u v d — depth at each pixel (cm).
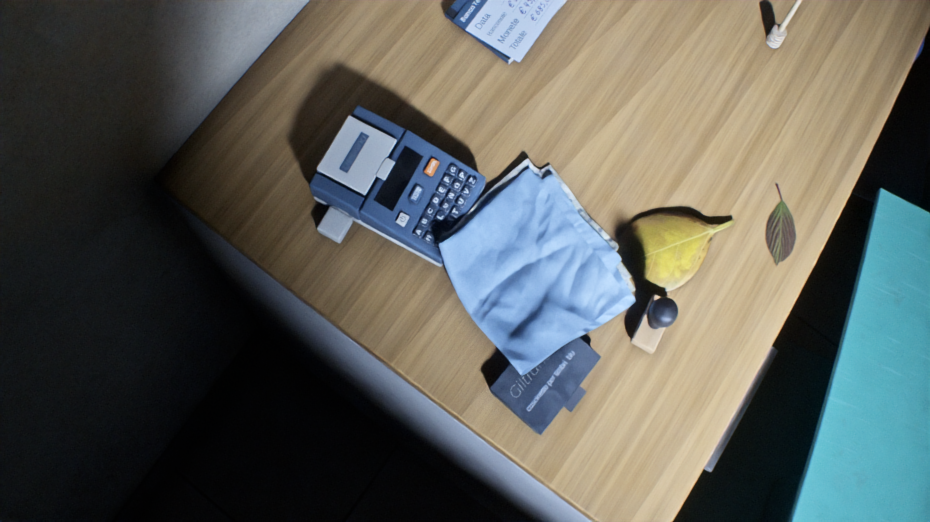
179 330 126.1
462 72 101.3
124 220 95.2
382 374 99.4
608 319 91.9
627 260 94.0
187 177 95.9
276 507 155.7
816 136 100.5
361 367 106.8
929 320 95.0
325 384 163.4
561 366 88.8
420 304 92.1
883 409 91.5
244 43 96.6
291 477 157.5
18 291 83.8
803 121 101.0
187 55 87.8
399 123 98.9
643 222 95.3
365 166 91.9
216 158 96.7
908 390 92.3
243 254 95.3
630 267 93.7
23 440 101.0
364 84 100.4
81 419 112.7
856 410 91.4
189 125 96.3
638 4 105.4
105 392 115.0
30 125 71.8
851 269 174.5
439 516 156.3
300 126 98.3
